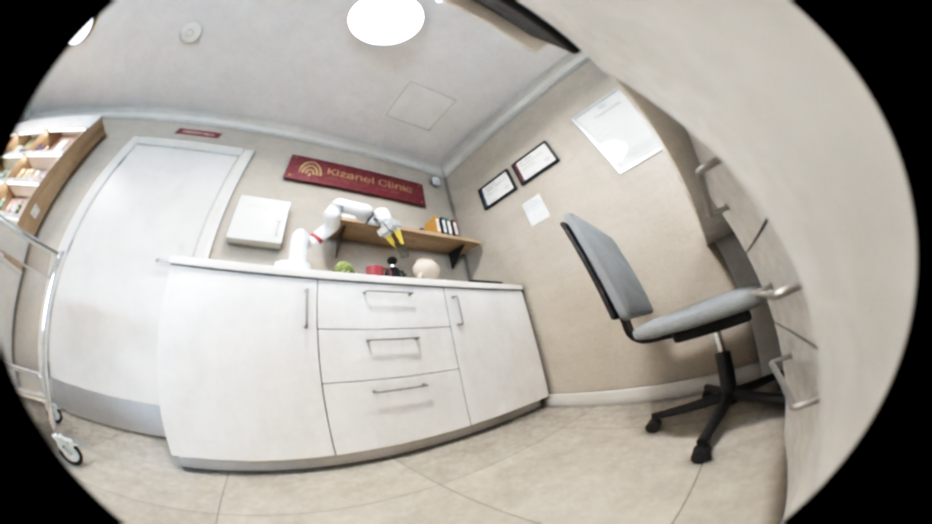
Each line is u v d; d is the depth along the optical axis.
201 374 0.515
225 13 0.516
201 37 0.604
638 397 0.879
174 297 0.568
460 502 0.383
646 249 1.024
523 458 0.617
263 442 0.505
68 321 0.334
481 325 1.253
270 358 0.681
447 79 1.529
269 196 1.398
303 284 0.879
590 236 0.735
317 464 0.587
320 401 0.694
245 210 1.176
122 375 0.471
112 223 0.679
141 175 0.860
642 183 1.055
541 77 1.528
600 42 0.097
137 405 0.448
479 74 1.505
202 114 1.208
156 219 0.885
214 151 1.247
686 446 0.357
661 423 0.541
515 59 1.376
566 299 1.333
